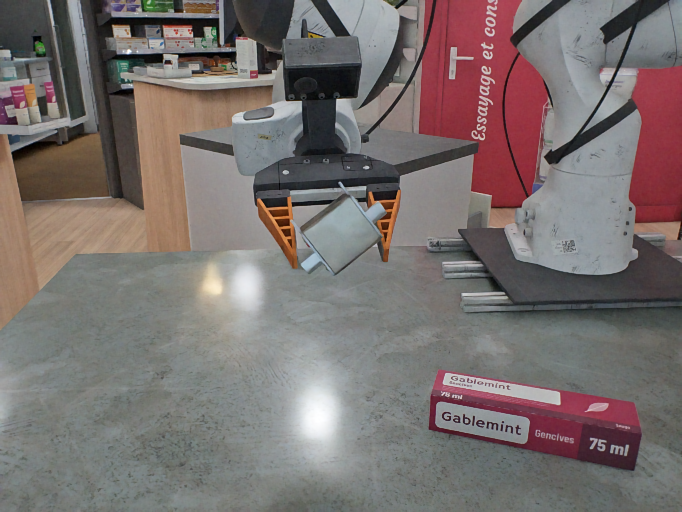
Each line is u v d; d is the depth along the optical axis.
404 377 0.646
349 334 0.736
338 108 0.587
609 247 0.839
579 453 0.521
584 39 0.762
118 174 4.500
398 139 2.068
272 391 0.621
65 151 6.214
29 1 6.070
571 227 0.840
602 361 0.677
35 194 4.642
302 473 0.508
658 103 3.693
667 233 3.763
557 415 0.519
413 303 0.817
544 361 0.677
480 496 0.484
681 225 3.051
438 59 3.890
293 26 0.575
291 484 0.496
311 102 0.538
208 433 0.558
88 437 0.554
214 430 0.562
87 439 0.551
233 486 0.494
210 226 2.198
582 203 0.825
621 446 0.506
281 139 0.595
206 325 0.758
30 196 4.588
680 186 3.899
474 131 4.077
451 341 0.719
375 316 0.781
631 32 0.700
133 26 4.245
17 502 0.480
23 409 0.595
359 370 0.659
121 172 4.443
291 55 0.497
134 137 4.060
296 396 0.613
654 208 3.932
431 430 0.562
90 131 7.246
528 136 4.111
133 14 3.928
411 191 1.789
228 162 2.018
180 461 0.523
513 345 0.710
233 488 0.492
